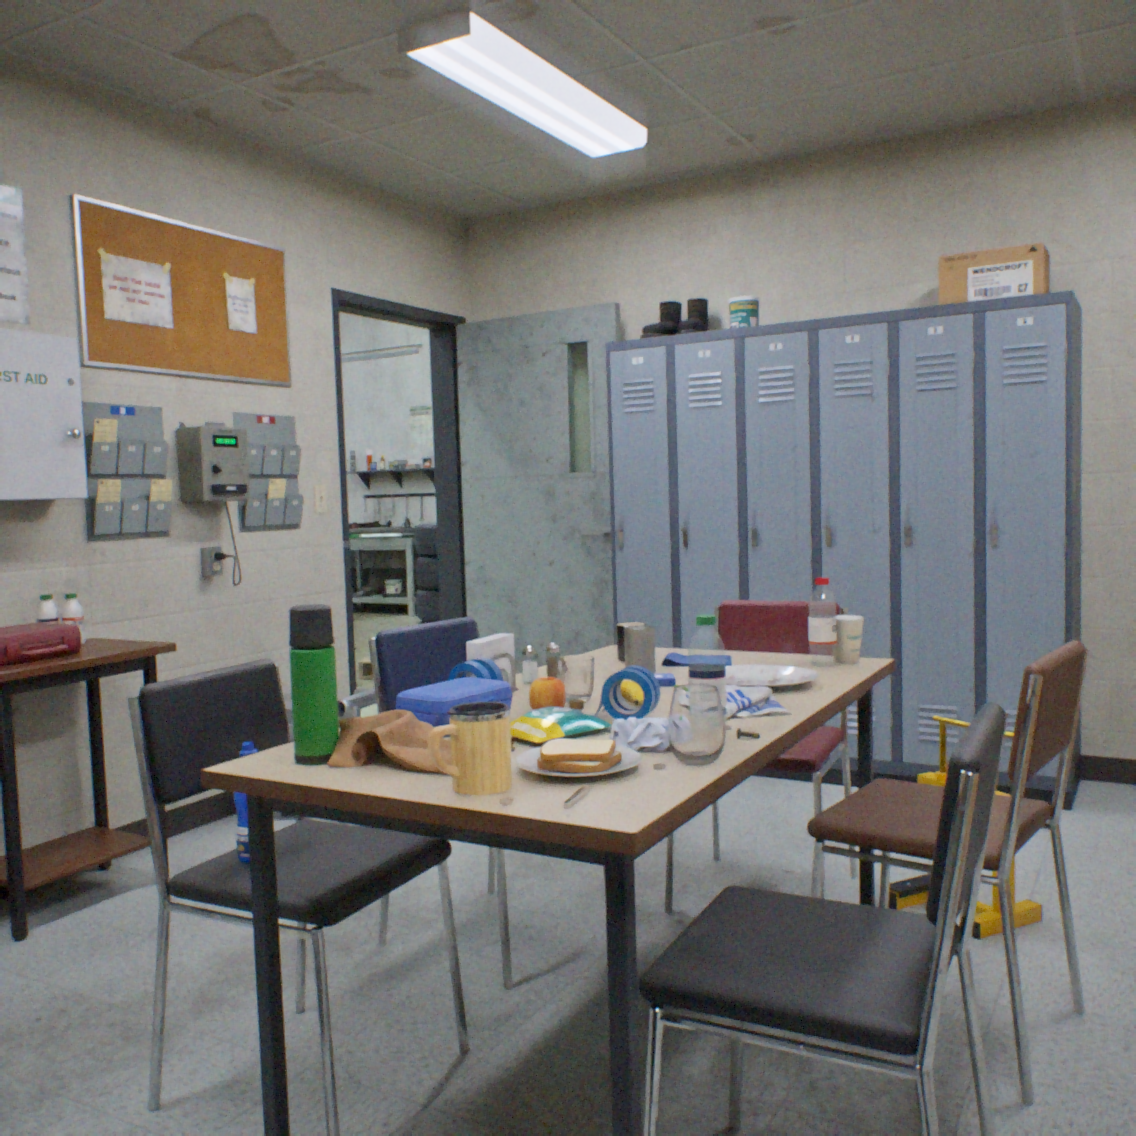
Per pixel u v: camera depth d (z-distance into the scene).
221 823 3.935
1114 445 4.001
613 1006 1.453
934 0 3.100
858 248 4.414
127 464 3.589
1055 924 2.805
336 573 4.537
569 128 3.881
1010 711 3.824
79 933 2.953
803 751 2.829
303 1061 2.237
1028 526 3.747
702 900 3.047
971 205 4.184
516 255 5.237
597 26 3.193
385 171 4.542
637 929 2.859
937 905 1.362
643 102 3.836
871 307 4.406
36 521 3.332
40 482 3.168
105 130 3.536
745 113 3.981
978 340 3.782
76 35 3.149
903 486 3.951
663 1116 1.998
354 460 11.698
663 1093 2.075
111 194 3.558
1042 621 3.749
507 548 5.211
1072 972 2.331
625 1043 1.448
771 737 1.853
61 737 3.413
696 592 4.400
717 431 4.299
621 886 1.432
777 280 4.595
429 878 3.294
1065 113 3.996
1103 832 3.521
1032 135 4.057
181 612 3.825
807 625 3.162
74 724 3.453
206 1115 2.050
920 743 3.993
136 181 3.644
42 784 3.356
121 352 3.582
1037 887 3.064
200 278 3.872
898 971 1.532
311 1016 2.432
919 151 4.265
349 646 4.609
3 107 3.227
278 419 4.229
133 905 3.148
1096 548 4.058
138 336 3.641
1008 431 3.756
